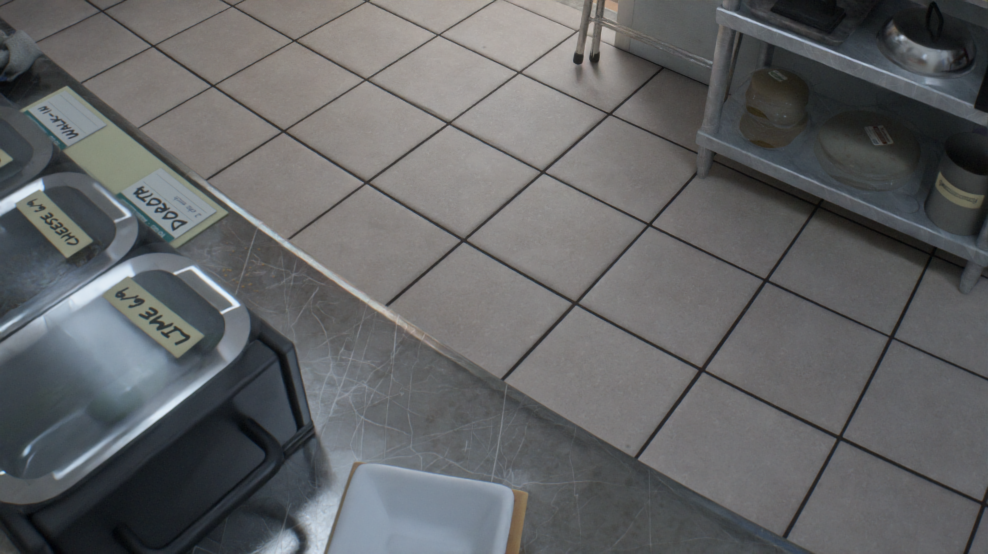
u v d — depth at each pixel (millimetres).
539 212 2177
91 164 681
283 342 472
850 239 2185
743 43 2575
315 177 2192
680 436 1667
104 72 2443
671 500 498
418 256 2010
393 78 2581
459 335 1829
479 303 1911
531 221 2147
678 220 2198
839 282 2057
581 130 2465
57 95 747
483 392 553
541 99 2568
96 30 2617
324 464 492
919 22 1986
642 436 1660
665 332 1893
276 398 472
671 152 2420
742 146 2227
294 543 445
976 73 1948
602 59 2769
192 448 421
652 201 2249
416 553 429
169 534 421
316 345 567
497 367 1770
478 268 1999
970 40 1958
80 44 2545
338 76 2562
